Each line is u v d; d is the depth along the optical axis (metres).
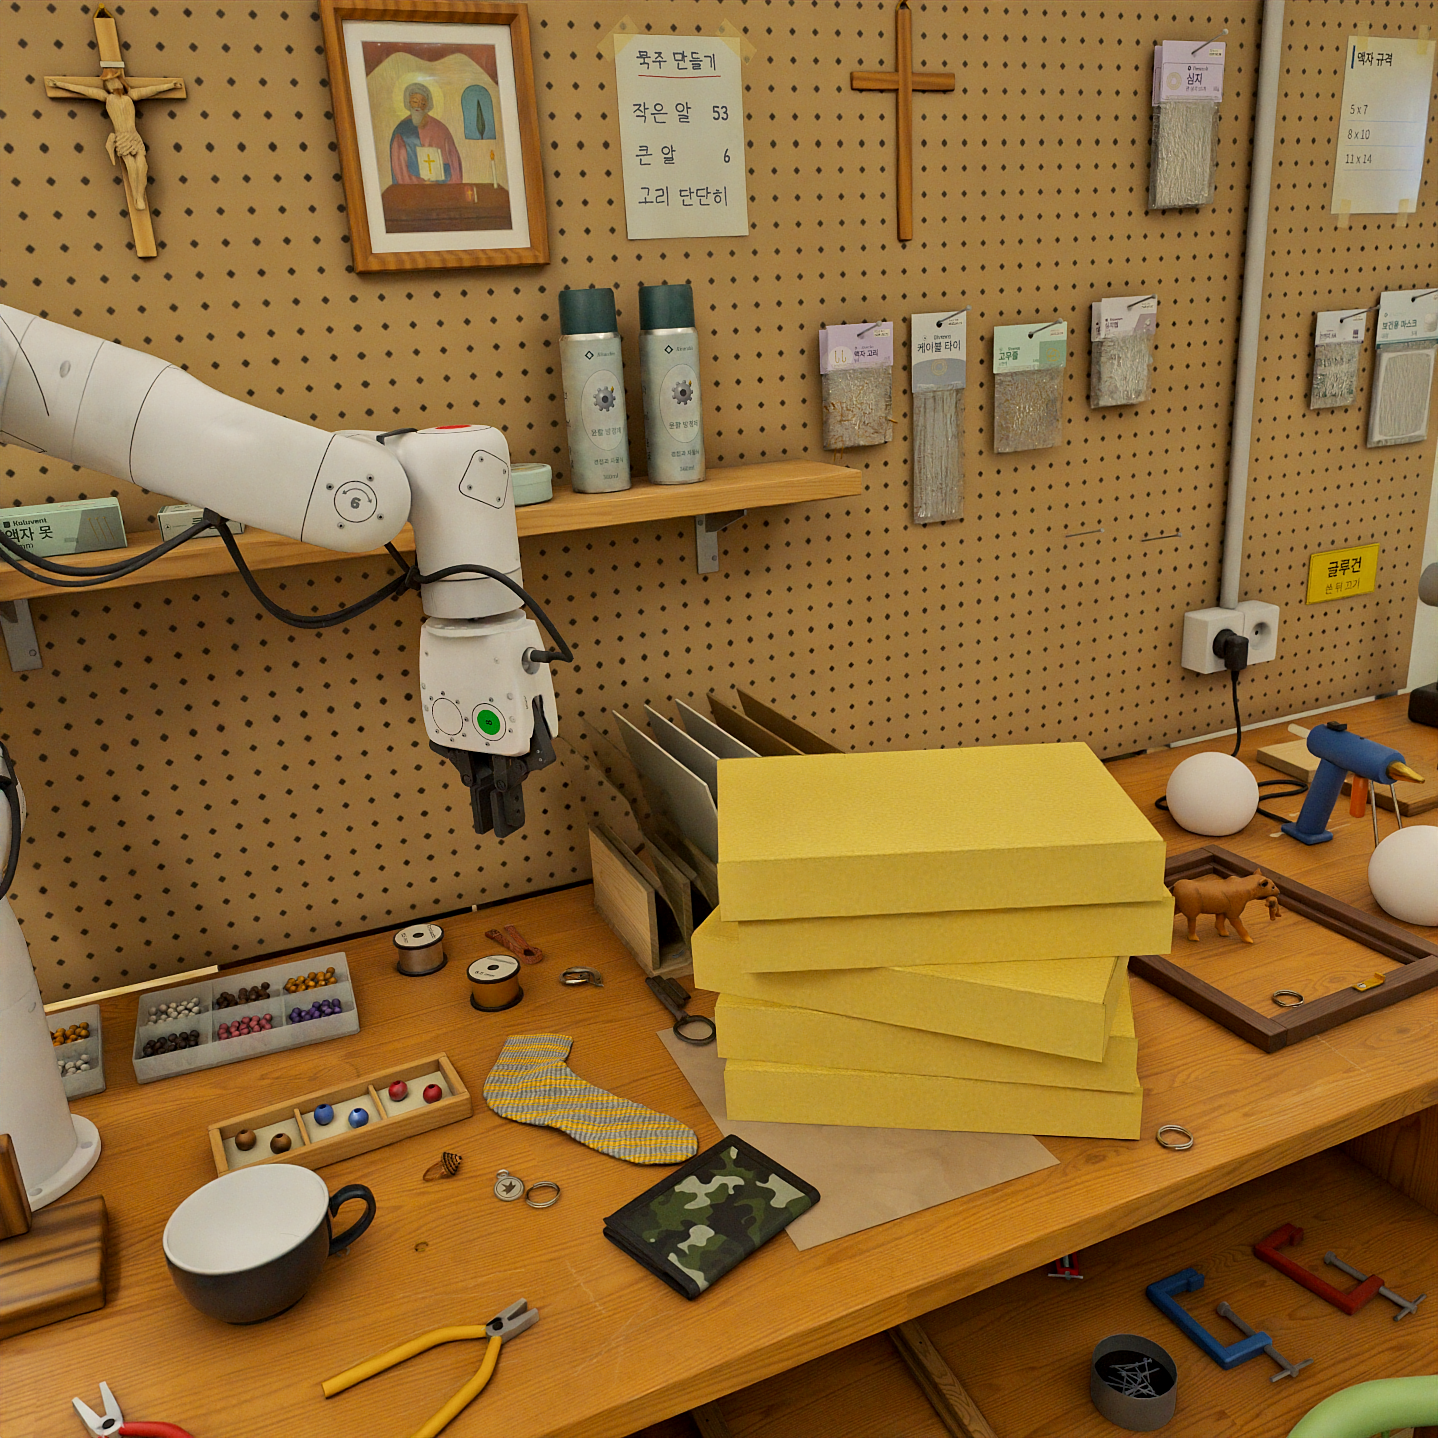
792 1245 0.854
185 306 1.095
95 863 1.189
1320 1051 1.033
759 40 1.235
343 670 1.235
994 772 1.004
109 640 1.142
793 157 1.280
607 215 1.220
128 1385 0.770
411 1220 0.897
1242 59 1.468
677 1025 1.108
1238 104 1.482
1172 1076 1.011
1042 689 1.600
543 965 1.235
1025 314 1.441
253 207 1.096
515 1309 0.801
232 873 1.244
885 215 1.338
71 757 1.155
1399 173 1.609
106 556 1.012
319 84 1.091
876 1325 0.810
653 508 1.182
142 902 1.216
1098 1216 0.870
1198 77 1.428
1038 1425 1.162
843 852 0.876
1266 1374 1.202
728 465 1.342
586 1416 0.732
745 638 1.406
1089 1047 0.868
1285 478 1.672
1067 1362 1.228
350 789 1.270
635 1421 0.748
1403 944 1.159
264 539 1.052
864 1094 0.959
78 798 1.167
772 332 1.322
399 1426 0.731
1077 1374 1.214
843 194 1.313
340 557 1.079
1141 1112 0.970
